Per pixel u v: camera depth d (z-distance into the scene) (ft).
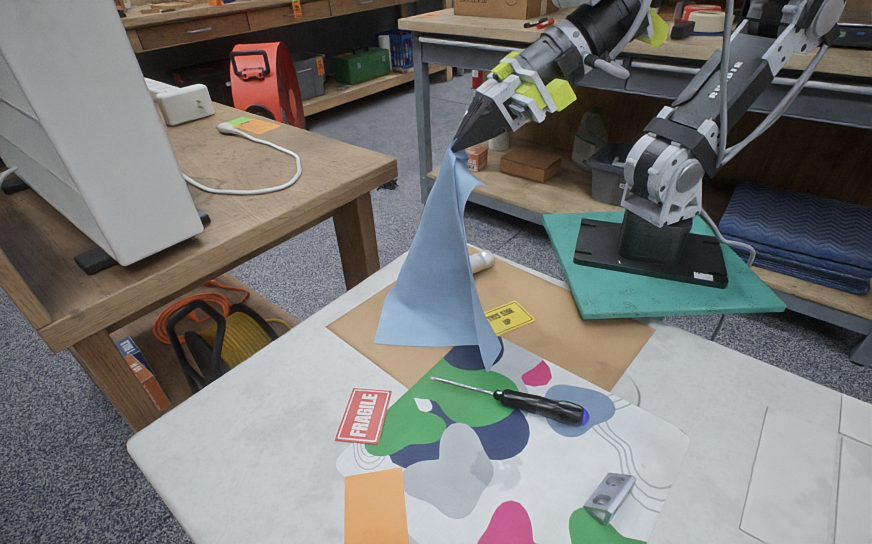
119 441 4.506
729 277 2.143
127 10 8.640
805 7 1.707
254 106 7.561
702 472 1.520
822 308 4.843
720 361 1.897
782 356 5.036
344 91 11.965
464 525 1.410
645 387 1.807
